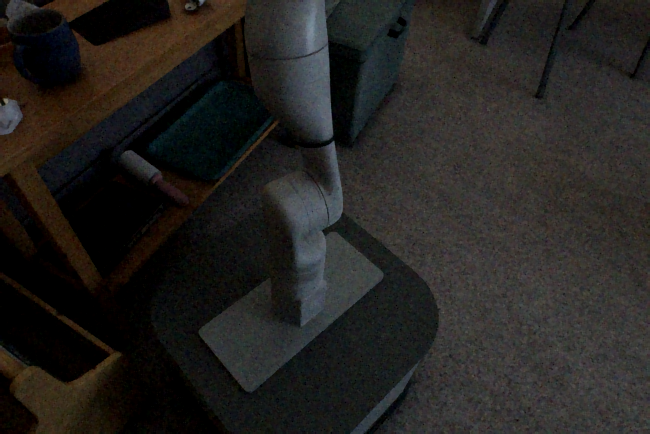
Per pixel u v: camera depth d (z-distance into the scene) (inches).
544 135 66.82
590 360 45.40
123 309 46.44
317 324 33.28
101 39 31.64
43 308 35.66
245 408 29.77
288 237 24.39
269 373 30.88
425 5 90.02
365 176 59.86
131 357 43.39
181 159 48.95
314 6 18.24
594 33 86.27
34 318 43.22
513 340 46.35
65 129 26.82
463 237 54.31
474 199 58.22
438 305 48.44
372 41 52.30
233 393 30.32
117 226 41.66
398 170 60.85
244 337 32.39
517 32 85.13
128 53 30.94
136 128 50.28
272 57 18.74
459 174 60.92
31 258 40.28
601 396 43.20
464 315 47.85
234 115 53.92
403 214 56.10
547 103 71.75
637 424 41.75
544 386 43.54
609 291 50.55
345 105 57.90
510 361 44.94
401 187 58.93
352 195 57.66
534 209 57.64
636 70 76.41
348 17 54.33
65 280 39.47
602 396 43.20
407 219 55.63
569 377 44.21
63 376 35.12
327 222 25.06
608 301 49.74
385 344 32.98
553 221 56.54
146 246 41.95
